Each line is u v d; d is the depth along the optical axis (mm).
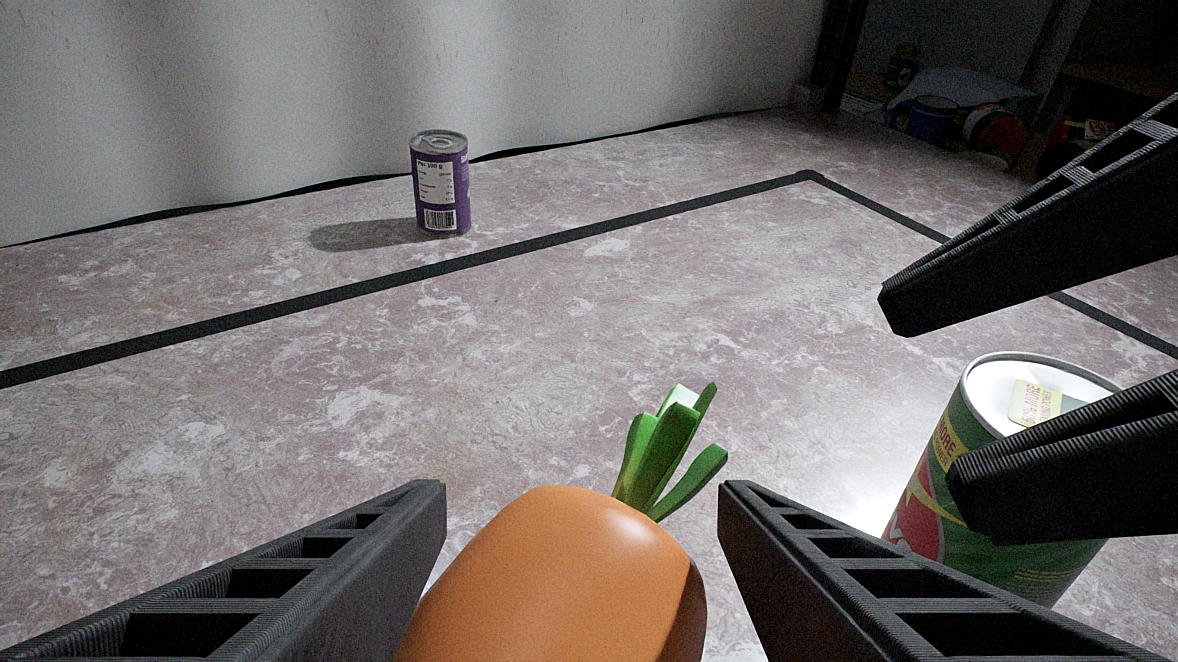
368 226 680
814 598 62
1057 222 101
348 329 545
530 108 846
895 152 945
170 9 592
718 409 498
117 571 364
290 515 400
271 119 682
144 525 388
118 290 566
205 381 486
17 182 592
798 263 678
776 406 505
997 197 844
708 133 956
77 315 536
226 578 63
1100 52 1616
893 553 69
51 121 586
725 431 480
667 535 95
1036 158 1389
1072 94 1615
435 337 544
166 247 624
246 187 700
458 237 675
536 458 448
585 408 489
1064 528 70
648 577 88
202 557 374
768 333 579
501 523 96
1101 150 104
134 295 562
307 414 466
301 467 429
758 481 445
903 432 492
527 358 530
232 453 434
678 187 804
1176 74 1530
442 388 496
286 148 707
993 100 1458
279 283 590
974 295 109
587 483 434
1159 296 674
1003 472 69
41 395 464
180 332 527
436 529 99
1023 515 71
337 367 507
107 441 435
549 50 814
